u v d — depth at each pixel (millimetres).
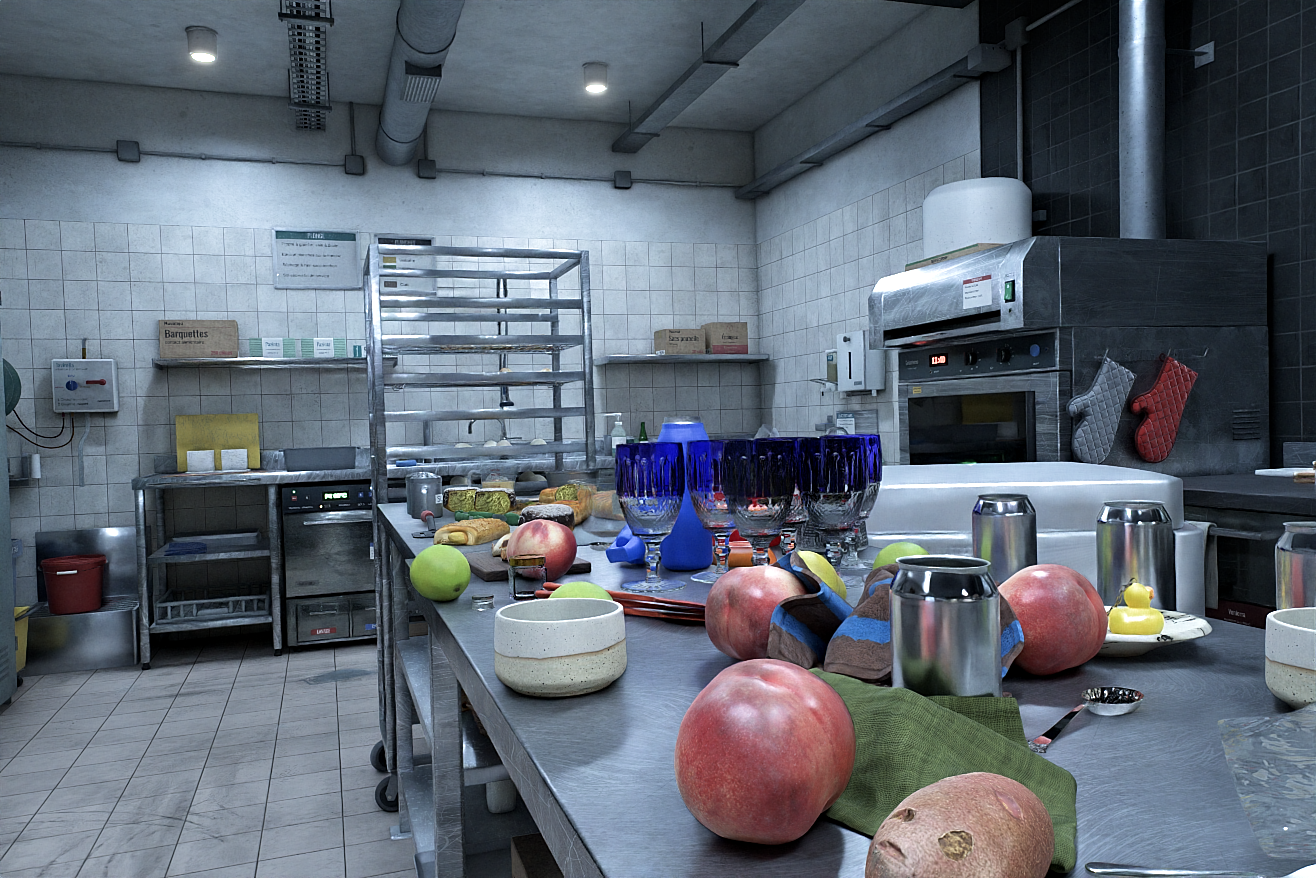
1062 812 505
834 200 5464
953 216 3798
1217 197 3178
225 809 2963
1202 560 1806
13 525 5155
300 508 4964
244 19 4493
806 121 5741
